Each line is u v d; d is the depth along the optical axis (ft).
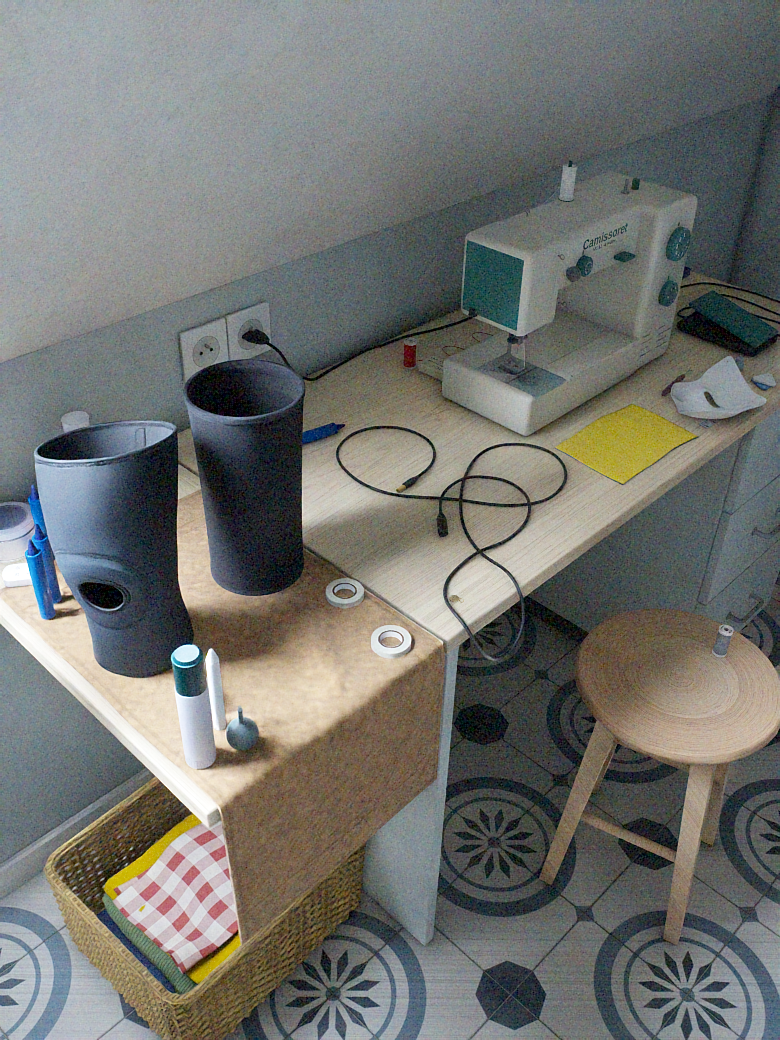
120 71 3.456
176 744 3.428
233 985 4.844
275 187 4.586
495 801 6.265
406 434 5.082
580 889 5.779
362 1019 5.148
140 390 4.830
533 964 5.407
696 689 4.956
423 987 5.291
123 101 3.571
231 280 4.936
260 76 3.949
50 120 3.416
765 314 6.325
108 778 5.919
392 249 5.692
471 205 6.030
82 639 3.830
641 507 4.707
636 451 4.991
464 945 5.487
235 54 3.764
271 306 5.210
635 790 6.357
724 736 4.715
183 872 5.387
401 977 5.333
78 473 3.184
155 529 3.329
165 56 3.540
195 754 3.294
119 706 3.562
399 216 5.580
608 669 5.055
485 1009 5.204
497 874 5.847
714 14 6.302
